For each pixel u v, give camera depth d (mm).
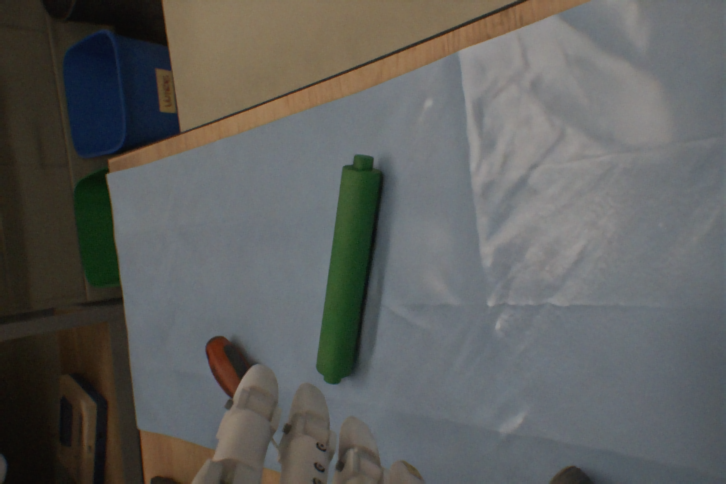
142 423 653
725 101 249
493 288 330
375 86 380
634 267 279
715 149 252
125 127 1745
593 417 300
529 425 324
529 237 314
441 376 365
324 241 429
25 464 1928
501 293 328
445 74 341
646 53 268
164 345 614
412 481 214
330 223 422
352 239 378
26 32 1994
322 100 417
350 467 199
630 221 279
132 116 1760
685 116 259
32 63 1998
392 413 396
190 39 681
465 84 331
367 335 407
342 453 214
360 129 393
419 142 359
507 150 317
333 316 393
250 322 503
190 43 682
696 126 256
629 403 287
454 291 351
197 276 557
